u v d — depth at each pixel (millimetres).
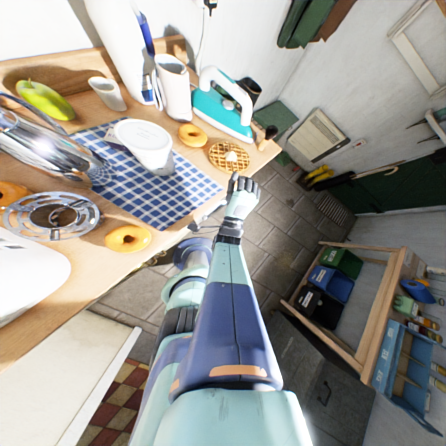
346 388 760
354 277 1376
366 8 705
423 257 1169
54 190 292
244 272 164
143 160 286
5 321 214
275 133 422
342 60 888
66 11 252
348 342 1064
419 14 644
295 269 1538
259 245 1430
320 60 937
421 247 1236
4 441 402
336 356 969
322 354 841
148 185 356
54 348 642
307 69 1008
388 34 725
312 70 998
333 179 1593
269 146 531
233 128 442
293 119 1283
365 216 1990
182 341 177
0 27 225
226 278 144
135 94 360
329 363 789
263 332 91
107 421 849
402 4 653
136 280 1018
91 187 306
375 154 1248
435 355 780
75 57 291
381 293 899
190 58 465
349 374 792
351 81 946
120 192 331
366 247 1224
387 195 1546
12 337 240
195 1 347
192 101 399
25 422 445
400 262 947
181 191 383
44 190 287
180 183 385
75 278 281
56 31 261
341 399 739
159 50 379
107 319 912
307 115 1265
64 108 289
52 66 281
